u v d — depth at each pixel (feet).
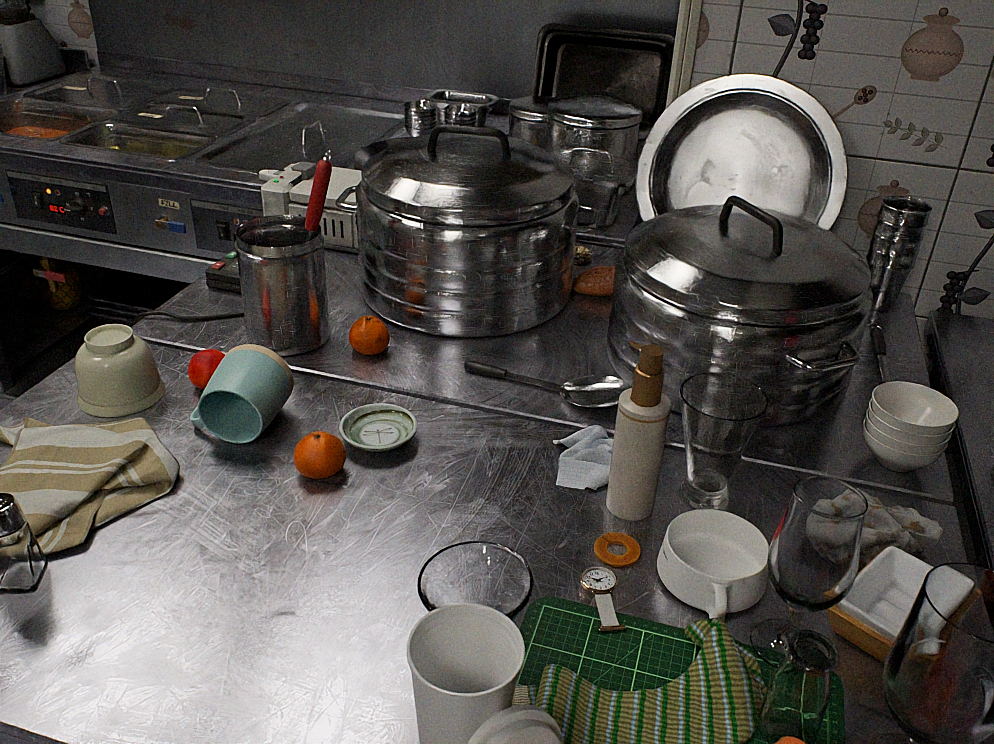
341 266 5.051
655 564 3.109
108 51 8.482
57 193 6.572
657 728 2.513
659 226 4.047
